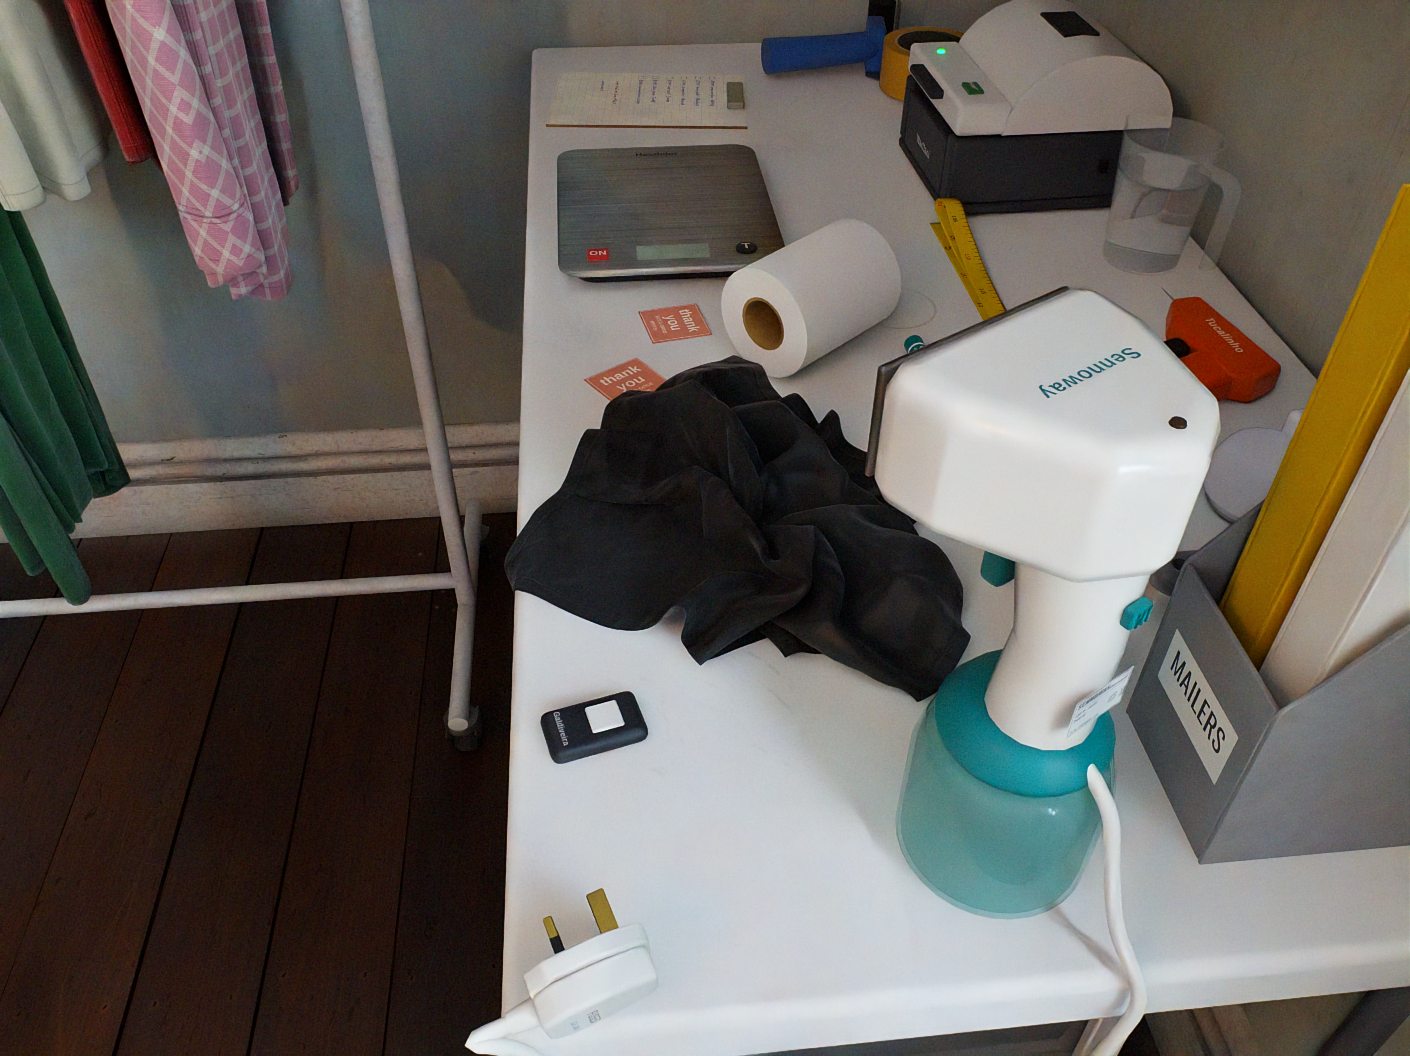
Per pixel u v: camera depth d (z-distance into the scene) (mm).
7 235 1219
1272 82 942
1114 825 470
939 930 520
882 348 882
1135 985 495
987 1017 511
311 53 1376
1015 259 990
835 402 827
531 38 1392
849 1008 495
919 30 1276
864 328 859
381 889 1351
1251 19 966
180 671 1599
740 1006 492
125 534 1801
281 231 1214
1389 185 812
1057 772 467
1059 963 508
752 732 603
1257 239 978
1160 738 578
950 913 526
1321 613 472
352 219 1520
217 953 1289
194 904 1334
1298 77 908
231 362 1643
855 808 568
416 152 1470
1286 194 933
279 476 1765
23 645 1632
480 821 1422
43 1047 1208
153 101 897
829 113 1226
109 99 973
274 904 1335
